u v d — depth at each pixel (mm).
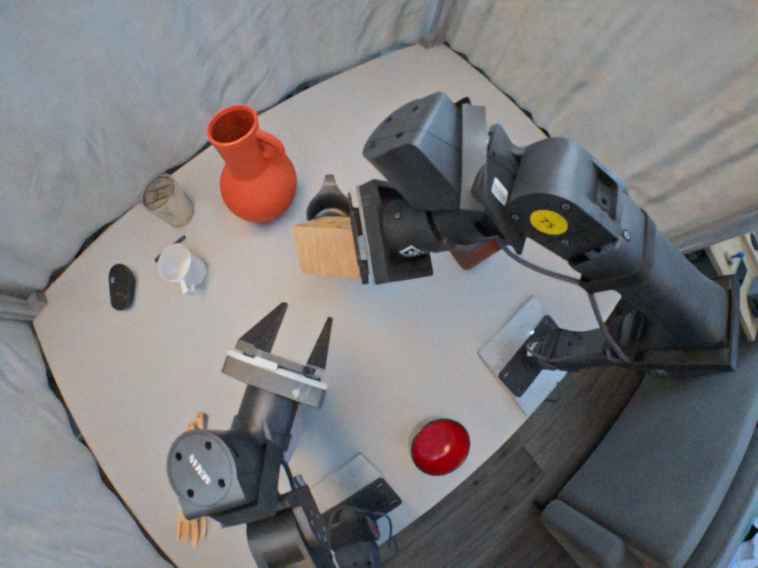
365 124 711
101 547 345
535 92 716
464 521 1187
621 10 384
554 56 586
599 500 901
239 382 565
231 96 600
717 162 409
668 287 169
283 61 604
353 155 689
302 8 502
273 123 687
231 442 193
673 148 482
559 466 1282
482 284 659
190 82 476
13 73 221
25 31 200
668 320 192
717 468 601
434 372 611
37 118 290
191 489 170
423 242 266
